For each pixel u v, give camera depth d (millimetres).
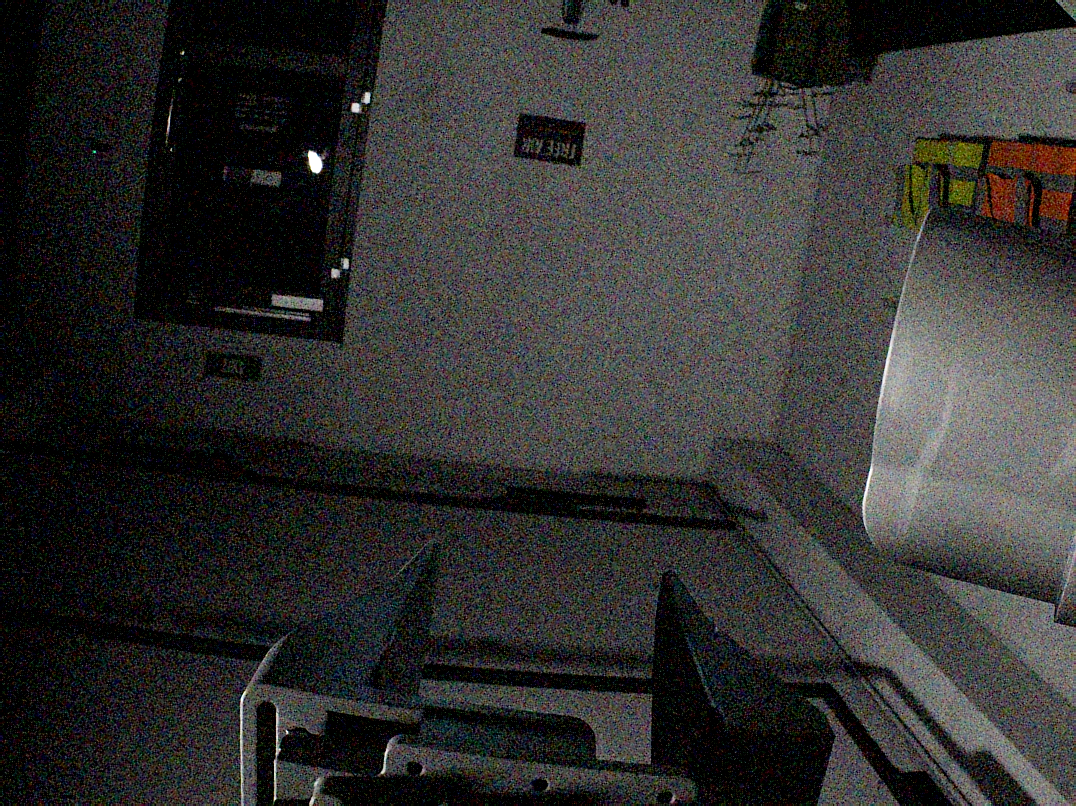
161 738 2650
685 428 5956
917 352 200
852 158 5388
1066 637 3157
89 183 5162
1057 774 2607
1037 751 2738
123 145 5162
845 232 5391
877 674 3677
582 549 4739
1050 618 3264
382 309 5558
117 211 5217
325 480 5096
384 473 5361
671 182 5699
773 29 4745
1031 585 206
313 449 5554
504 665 3515
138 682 2910
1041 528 204
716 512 5560
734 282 5856
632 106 5592
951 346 198
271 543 4199
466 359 5681
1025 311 195
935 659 3334
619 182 5653
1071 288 194
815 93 5377
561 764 166
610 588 4337
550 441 5838
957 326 198
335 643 194
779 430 6023
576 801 167
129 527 4051
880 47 5142
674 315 5831
